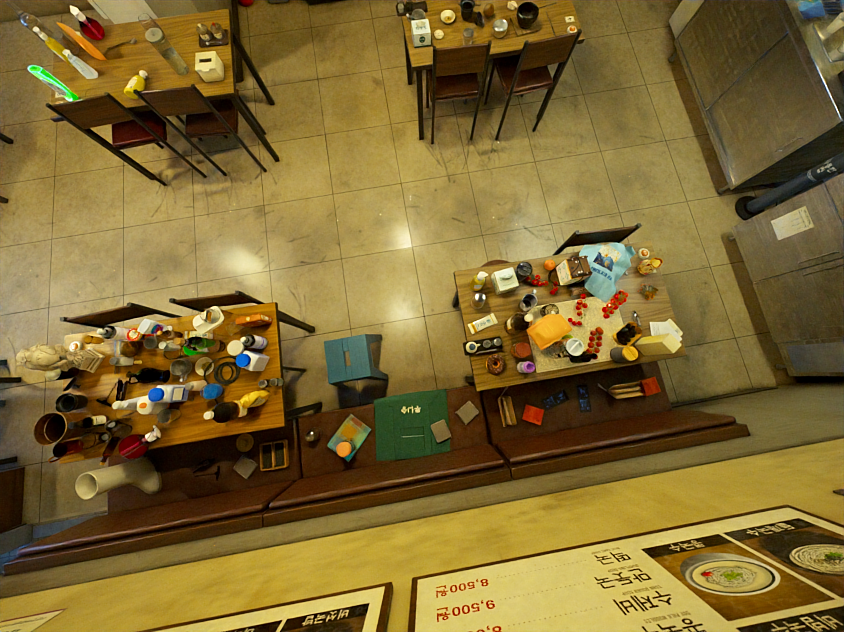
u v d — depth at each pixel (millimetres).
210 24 2163
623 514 1025
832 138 2040
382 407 1958
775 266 2253
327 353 1998
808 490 976
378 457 1906
